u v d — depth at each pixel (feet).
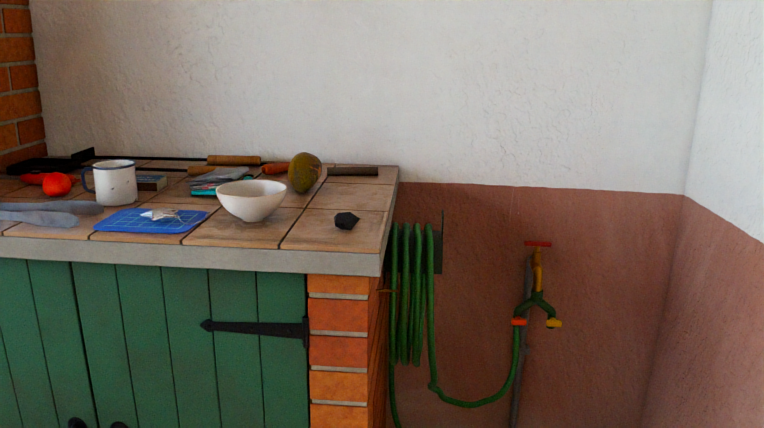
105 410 3.702
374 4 4.753
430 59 4.853
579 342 5.530
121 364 3.583
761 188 3.813
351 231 3.384
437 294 5.483
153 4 4.870
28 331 3.566
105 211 3.661
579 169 5.038
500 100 4.912
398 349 4.896
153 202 3.891
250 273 3.329
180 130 5.186
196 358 3.527
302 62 4.934
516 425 5.856
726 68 4.323
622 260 5.256
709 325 4.462
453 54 4.828
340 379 3.481
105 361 3.586
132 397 3.653
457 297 5.478
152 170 4.602
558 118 4.921
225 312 3.416
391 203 4.075
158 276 3.378
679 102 4.805
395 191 4.545
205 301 3.404
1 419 3.802
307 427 3.619
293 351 3.462
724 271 4.272
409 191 5.205
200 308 3.421
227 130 5.156
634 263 5.256
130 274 3.388
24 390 3.709
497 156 5.056
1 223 3.390
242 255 3.177
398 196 5.226
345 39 4.853
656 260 5.233
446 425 5.912
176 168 4.863
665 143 4.915
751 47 3.964
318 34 4.856
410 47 4.836
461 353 5.652
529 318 5.491
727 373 4.140
